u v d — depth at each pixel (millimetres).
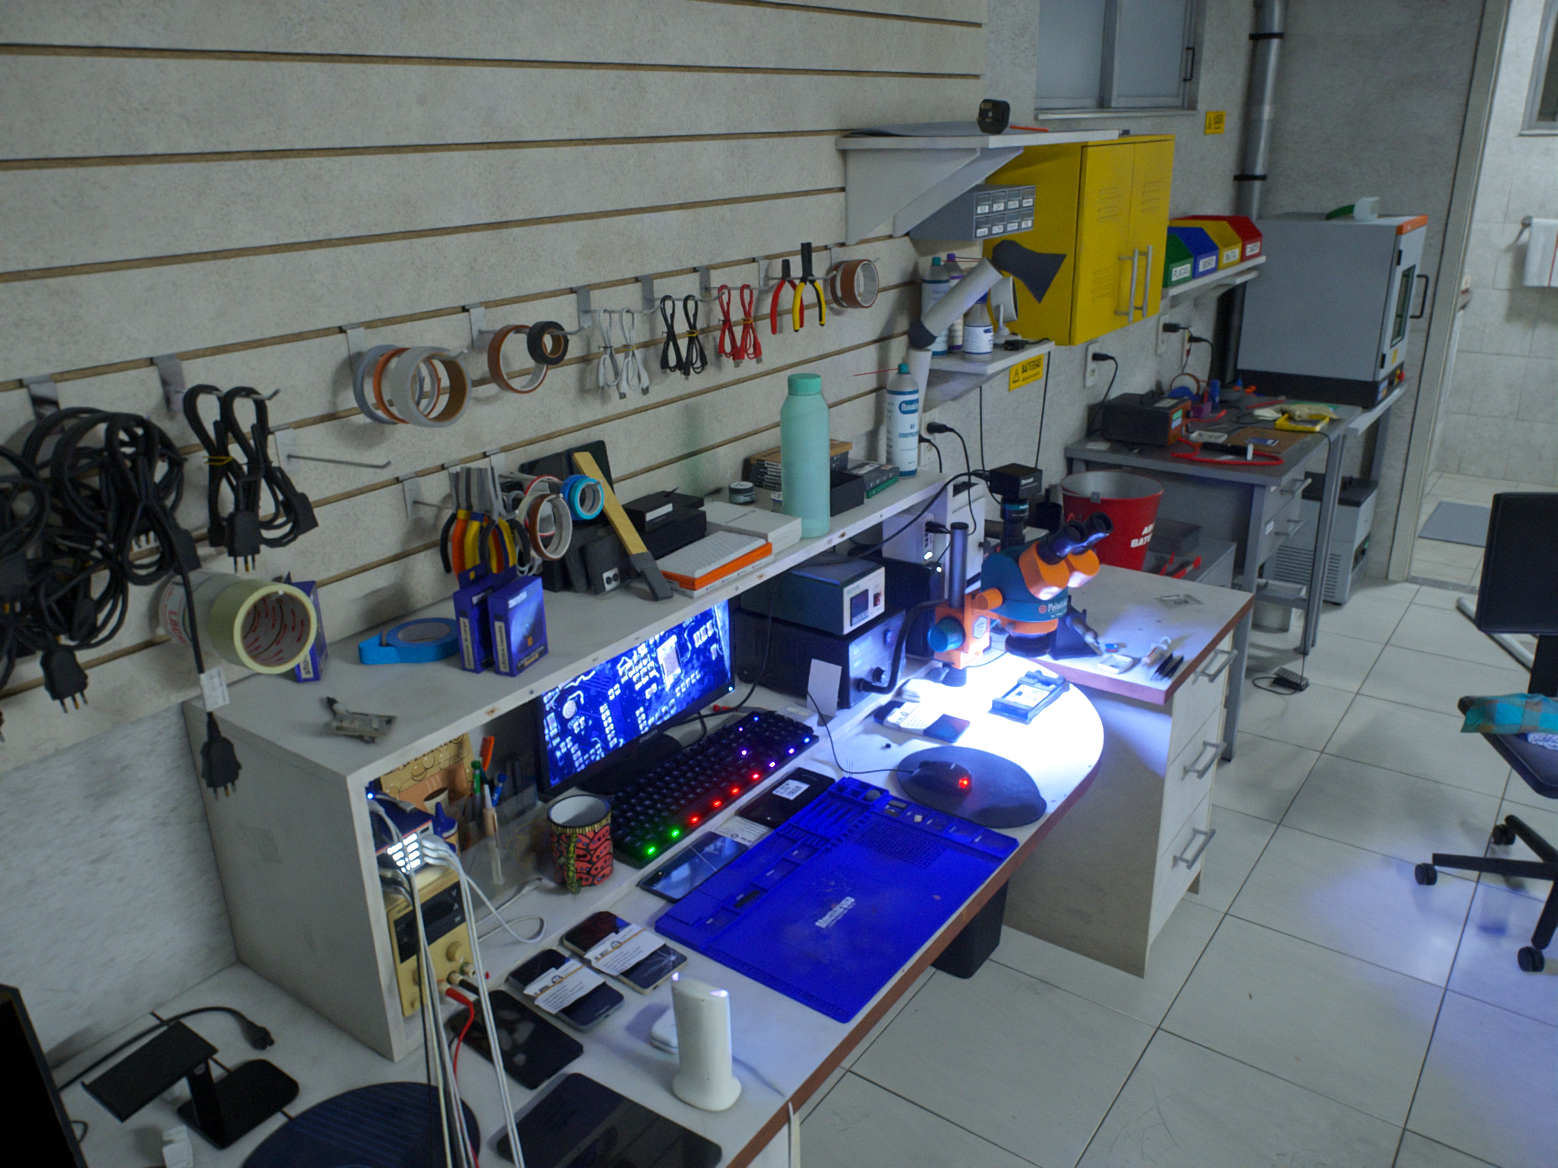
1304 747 3476
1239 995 2509
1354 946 2647
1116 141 2666
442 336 1558
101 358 1220
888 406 2119
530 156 1619
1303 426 3478
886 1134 2187
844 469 2210
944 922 1546
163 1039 1226
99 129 1178
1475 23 4000
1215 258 3409
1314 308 4013
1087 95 3258
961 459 2887
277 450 1397
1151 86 3537
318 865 1300
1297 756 3428
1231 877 2895
